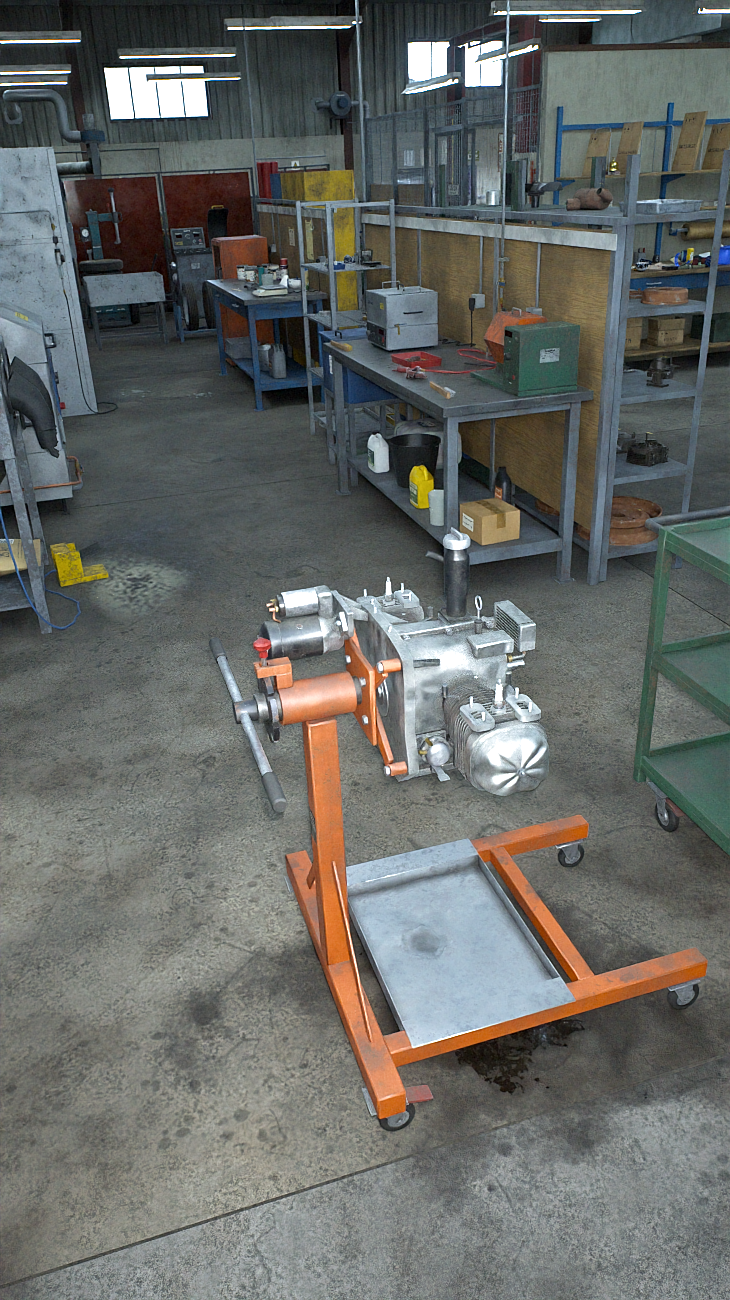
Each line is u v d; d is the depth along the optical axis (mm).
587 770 3112
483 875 2491
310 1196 1859
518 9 8564
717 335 8742
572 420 4161
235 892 2658
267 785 1605
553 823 2618
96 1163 1942
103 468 6667
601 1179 1864
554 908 2545
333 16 15410
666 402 7687
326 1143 1959
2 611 4495
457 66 16339
